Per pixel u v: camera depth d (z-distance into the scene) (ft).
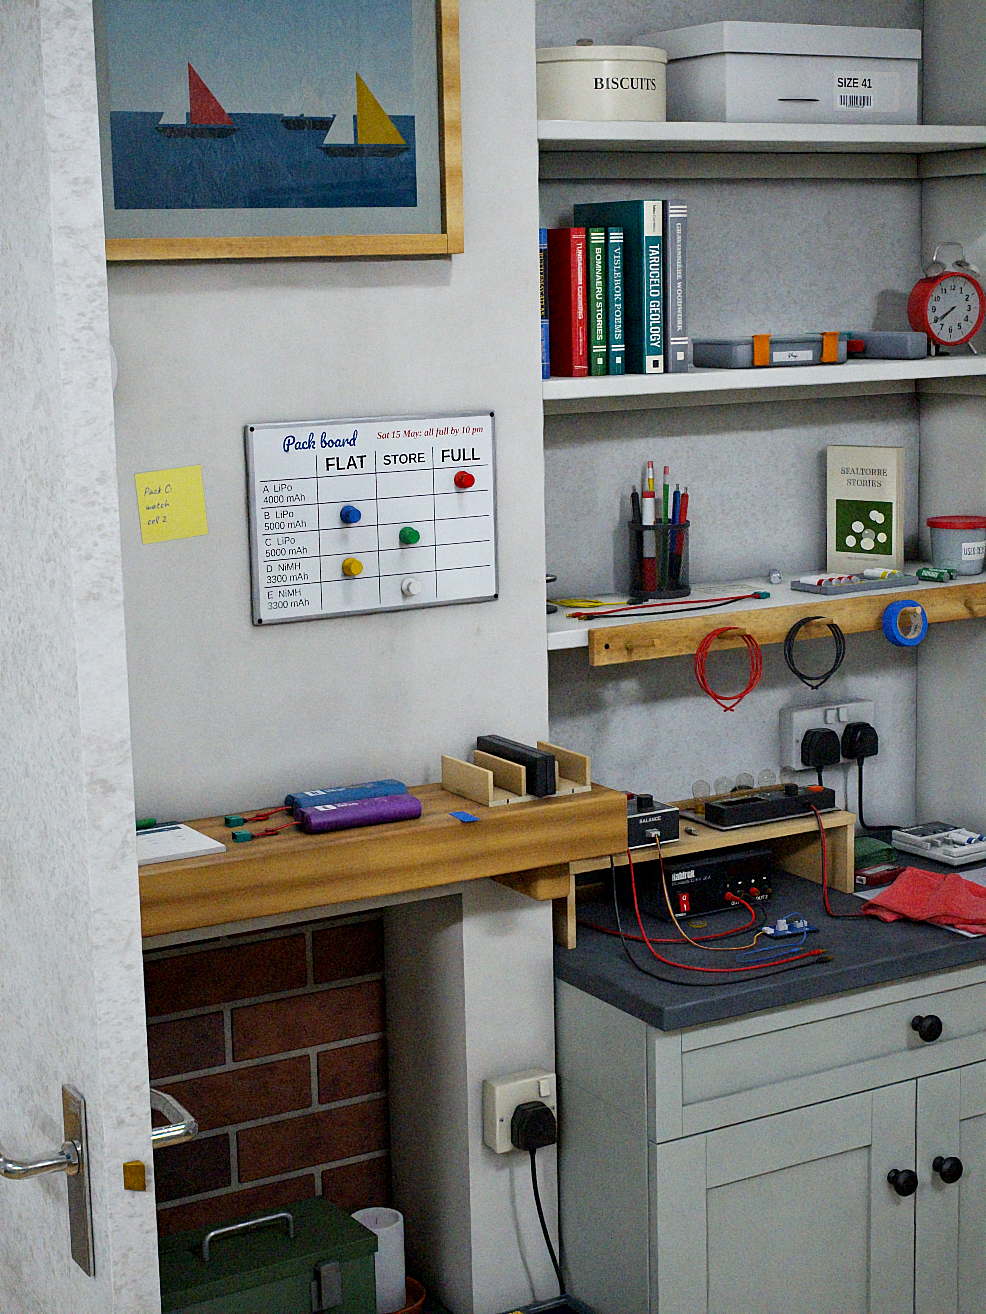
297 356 8.008
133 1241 5.720
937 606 9.640
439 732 8.522
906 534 10.562
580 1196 8.984
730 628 9.003
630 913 9.477
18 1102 6.319
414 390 8.263
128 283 7.654
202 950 8.927
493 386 8.429
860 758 10.387
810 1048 8.795
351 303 8.085
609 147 9.093
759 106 8.920
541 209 9.325
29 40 5.242
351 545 8.190
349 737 8.330
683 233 8.901
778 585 9.854
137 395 7.726
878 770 10.680
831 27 9.041
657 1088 8.409
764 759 10.324
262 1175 9.193
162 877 7.382
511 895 8.790
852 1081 8.896
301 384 8.031
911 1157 9.114
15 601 5.907
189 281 7.763
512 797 8.174
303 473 8.052
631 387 8.755
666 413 9.782
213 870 7.472
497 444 8.473
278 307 7.944
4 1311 6.759
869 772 10.653
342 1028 9.286
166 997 8.862
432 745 8.514
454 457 8.354
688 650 9.010
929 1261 9.248
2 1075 6.482
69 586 5.412
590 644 8.801
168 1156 8.964
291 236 7.834
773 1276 8.865
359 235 7.964
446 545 8.390
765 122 8.946
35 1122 6.181
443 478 8.343
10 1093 6.385
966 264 9.820
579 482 9.607
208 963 8.934
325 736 8.279
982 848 10.117
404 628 8.382
